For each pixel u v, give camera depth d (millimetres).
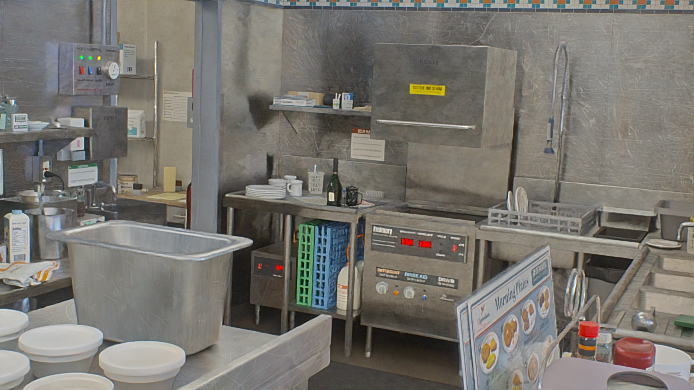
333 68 5677
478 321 1044
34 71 3845
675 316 3019
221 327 806
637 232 4688
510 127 5080
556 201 5047
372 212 4978
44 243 3334
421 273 4802
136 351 693
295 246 5673
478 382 1031
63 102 4027
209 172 5244
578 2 4960
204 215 5295
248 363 681
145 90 6354
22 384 688
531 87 5130
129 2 6331
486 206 5233
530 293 1267
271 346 718
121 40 6402
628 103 4902
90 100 4190
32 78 3838
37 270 2974
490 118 4666
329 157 5763
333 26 5643
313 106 5499
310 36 5723
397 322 4899
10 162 3773
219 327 800
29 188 3890
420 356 5098
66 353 685
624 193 4919
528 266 1266
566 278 5167
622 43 4880
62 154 4002
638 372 1110
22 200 3581
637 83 4869
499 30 5174
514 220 4621
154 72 6246
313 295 5181
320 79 5727
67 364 693
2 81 3686
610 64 4921
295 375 759
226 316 5352
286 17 5785
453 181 5306
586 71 4983
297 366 763
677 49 4759
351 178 5655
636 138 4905
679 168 4824
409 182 5433
